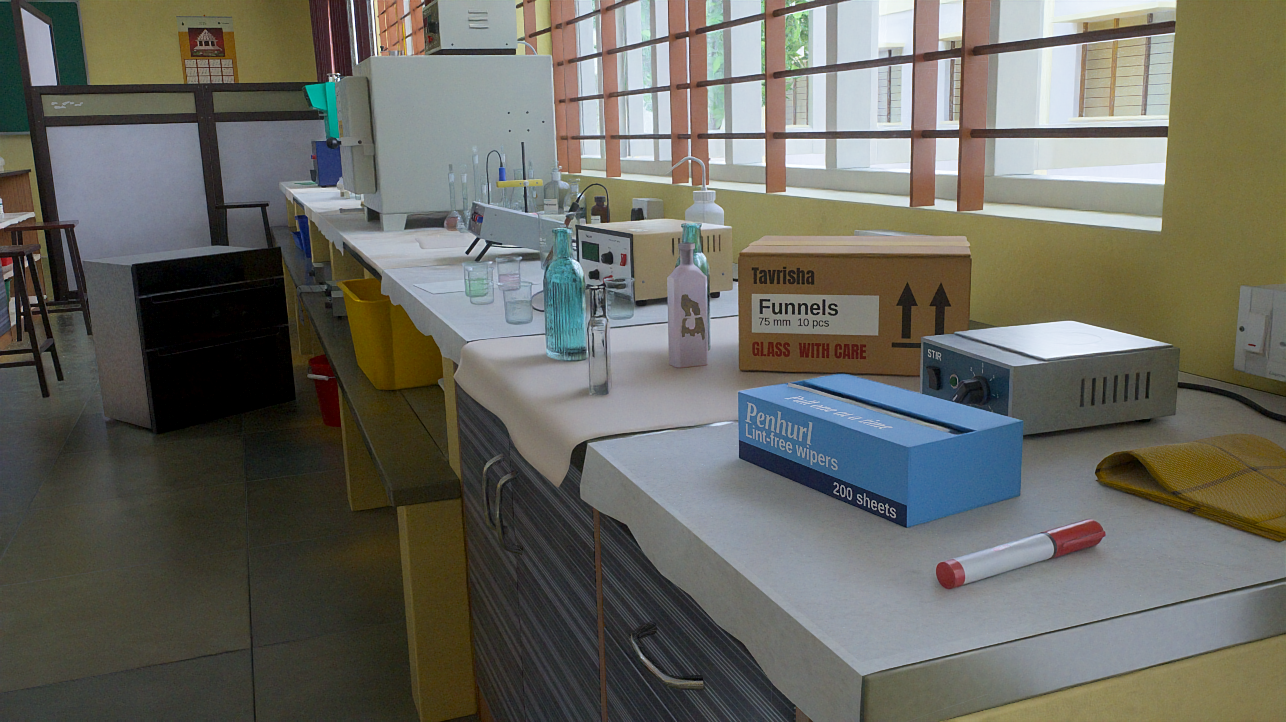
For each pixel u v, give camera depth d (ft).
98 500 10.570
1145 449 2.754
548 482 4.244
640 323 5.307
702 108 8.078
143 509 10.270
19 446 12.565
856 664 1.910
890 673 1.895
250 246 25.379
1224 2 3.698
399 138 10.720
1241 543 2.389
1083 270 4.447
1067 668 2.041
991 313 5.026
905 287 3.969
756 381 4.041
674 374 4.199
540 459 3.583
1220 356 3.859
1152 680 2.128
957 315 3.942
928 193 5.555
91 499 10.606
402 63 10.599
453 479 6.160
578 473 3.823
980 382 3.220
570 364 4.426
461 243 9.426
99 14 33.695
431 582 6.214
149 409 12.850
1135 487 2.705
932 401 2.893
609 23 9.762
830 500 2.740
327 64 30.974
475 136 10.979
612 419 3.555
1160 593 2.151
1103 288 4.353
